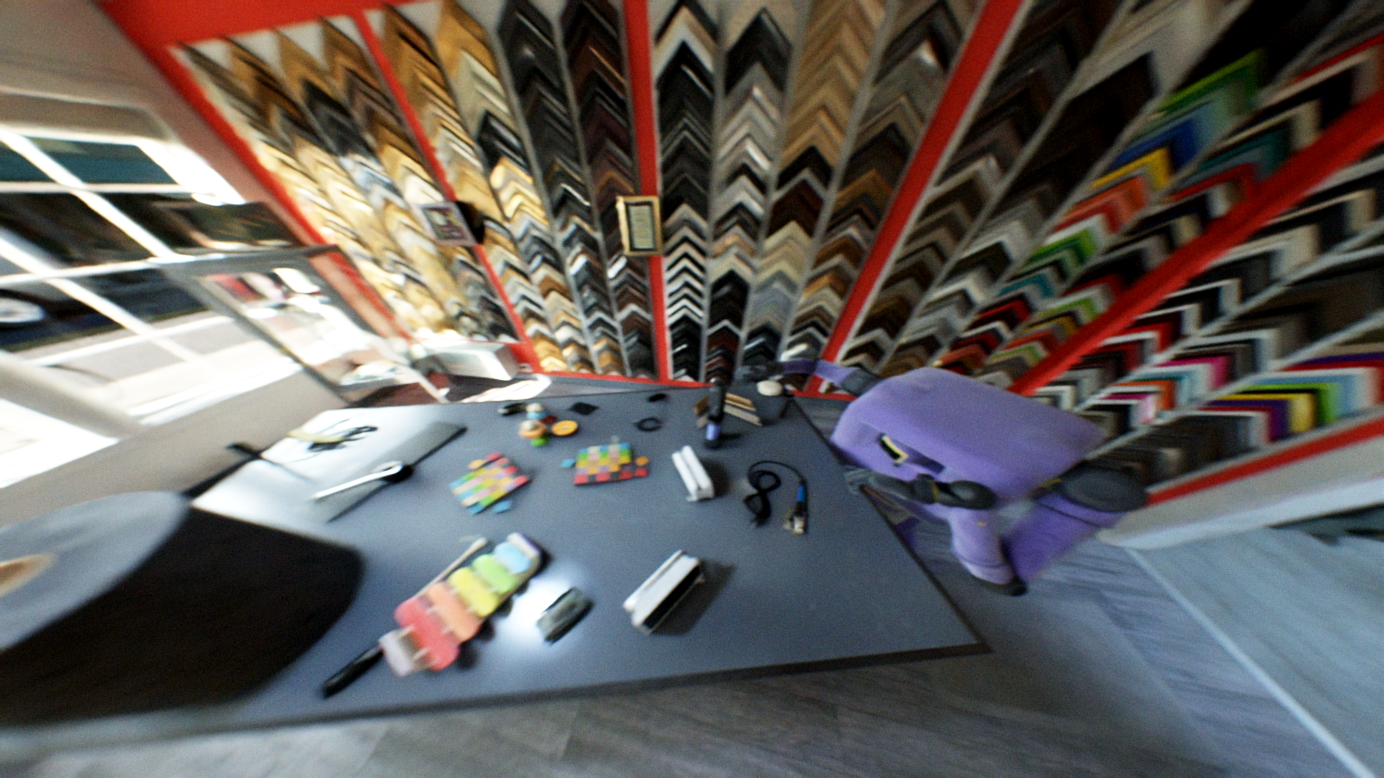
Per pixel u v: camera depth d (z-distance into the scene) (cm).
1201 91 90.9
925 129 110.2
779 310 175.2
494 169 146.8
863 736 92.0
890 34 95.1
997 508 66.7
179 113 151.6
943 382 81.3
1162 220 114.0
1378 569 126.2
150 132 146.5
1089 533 57.5
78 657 35.8
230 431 182.6
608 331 212.6
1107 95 95.9
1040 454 60.9
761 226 144.9
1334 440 90.5
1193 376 117.7
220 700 51.2
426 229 178.7
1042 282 138.2
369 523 79.4
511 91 124.5
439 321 238.9
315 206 180.6
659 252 158.3
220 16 125.0
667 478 89.0
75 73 126.8
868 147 115.5
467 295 211.8
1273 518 104.5
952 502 56.7
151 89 143.9
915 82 101.0
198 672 45.4
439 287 211.7
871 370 195.1
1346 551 132.5
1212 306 115.7
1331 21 79.8
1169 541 127.1
